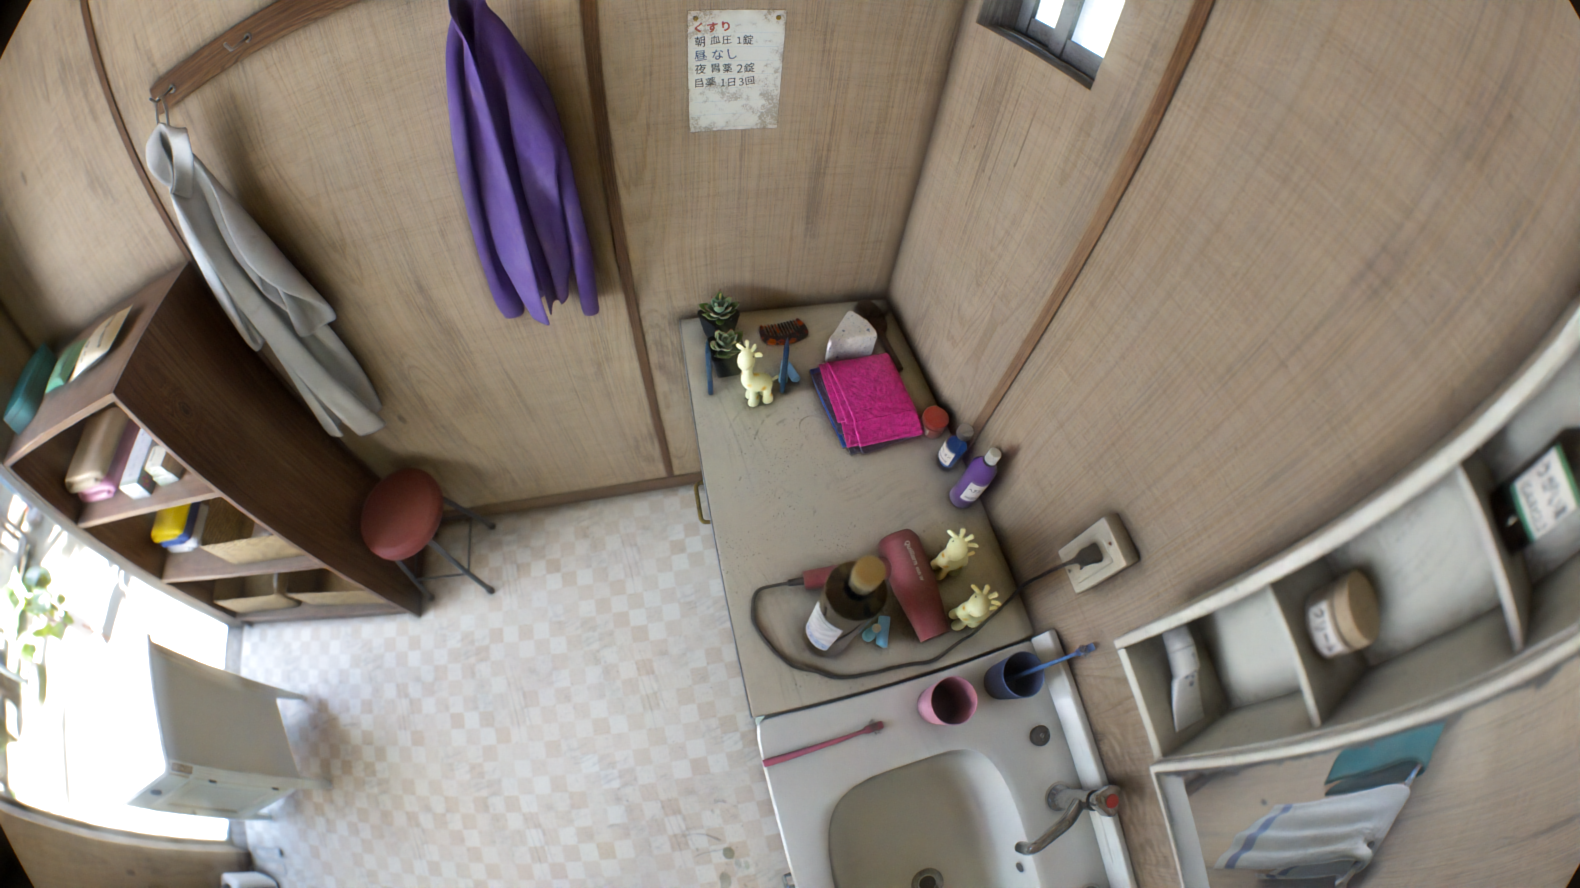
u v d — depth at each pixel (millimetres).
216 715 664
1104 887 540
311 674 1160
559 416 1277
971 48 660
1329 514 299
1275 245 316
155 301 437
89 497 463
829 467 932
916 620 741
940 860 691
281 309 673
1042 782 648
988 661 758
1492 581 128
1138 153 438
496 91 540
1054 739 687
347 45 416
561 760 1208
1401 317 210
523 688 1305
